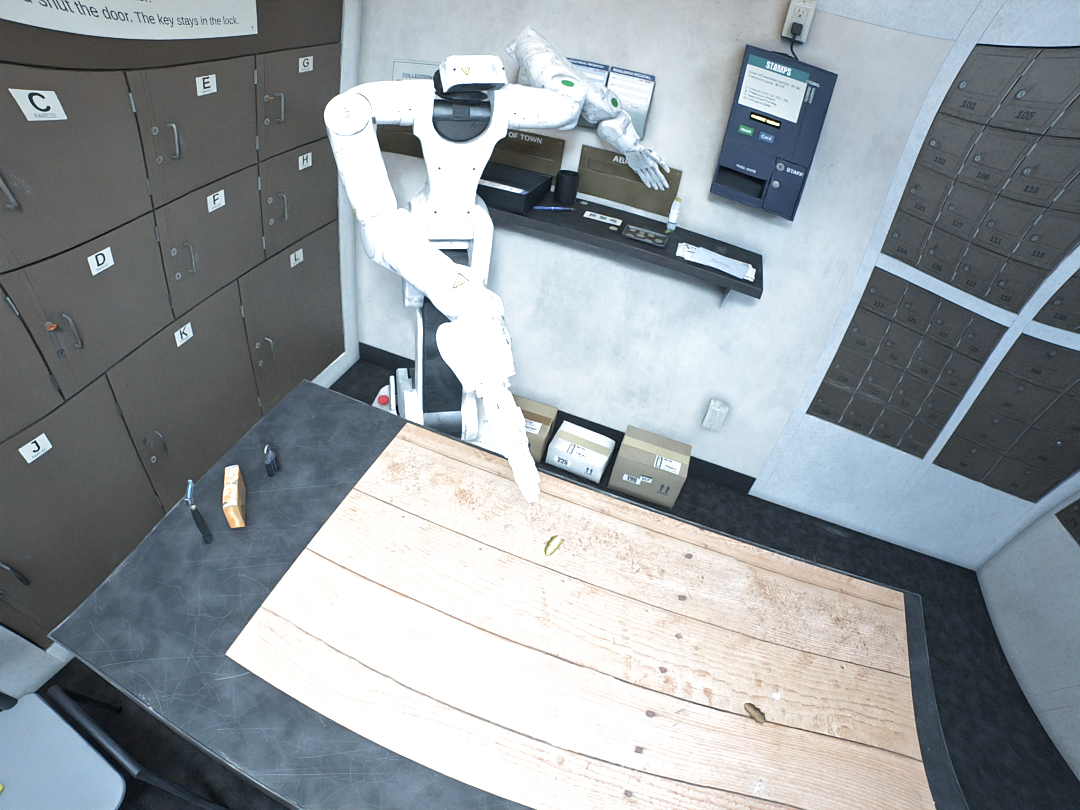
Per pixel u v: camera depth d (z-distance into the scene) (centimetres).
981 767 141.5
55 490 115.3
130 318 127.1
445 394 150.8
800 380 193.0
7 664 114.7
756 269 161.5
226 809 107.5
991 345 153.5
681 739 66.1
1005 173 125.1
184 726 56.5
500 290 217.2
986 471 179.7
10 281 92.2
